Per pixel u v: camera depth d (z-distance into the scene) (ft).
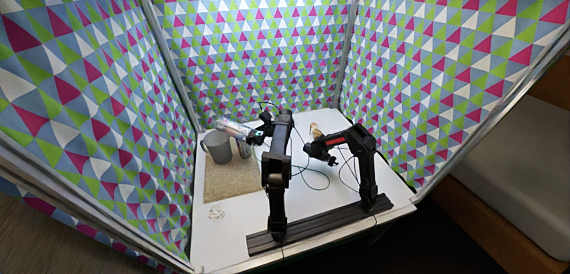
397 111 3.286
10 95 0.906
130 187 1.698
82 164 1.265
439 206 5.604
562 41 1.360
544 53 1.462
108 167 1.477
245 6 3.229
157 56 3.001
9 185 0.833
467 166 4.733
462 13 2.063
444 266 4.411
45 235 1.124
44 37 1.142
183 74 3.676
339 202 3.147
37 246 1.064
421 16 2.538
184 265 2.156
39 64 1.082
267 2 3.282
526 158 4.643
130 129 1.900
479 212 4.550
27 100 0.978
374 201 2.729
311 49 4.087
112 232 1.271
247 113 4.727
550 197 3.789
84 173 1.241
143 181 1.958
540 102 6.742
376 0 3.221
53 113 1.102
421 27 2.566
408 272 4.352
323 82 4.746
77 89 1.310
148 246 1.546
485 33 1.900
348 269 4.446
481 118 2.111
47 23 1.182
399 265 4.471
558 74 6.479
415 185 3.273
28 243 1.023
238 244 2.667
